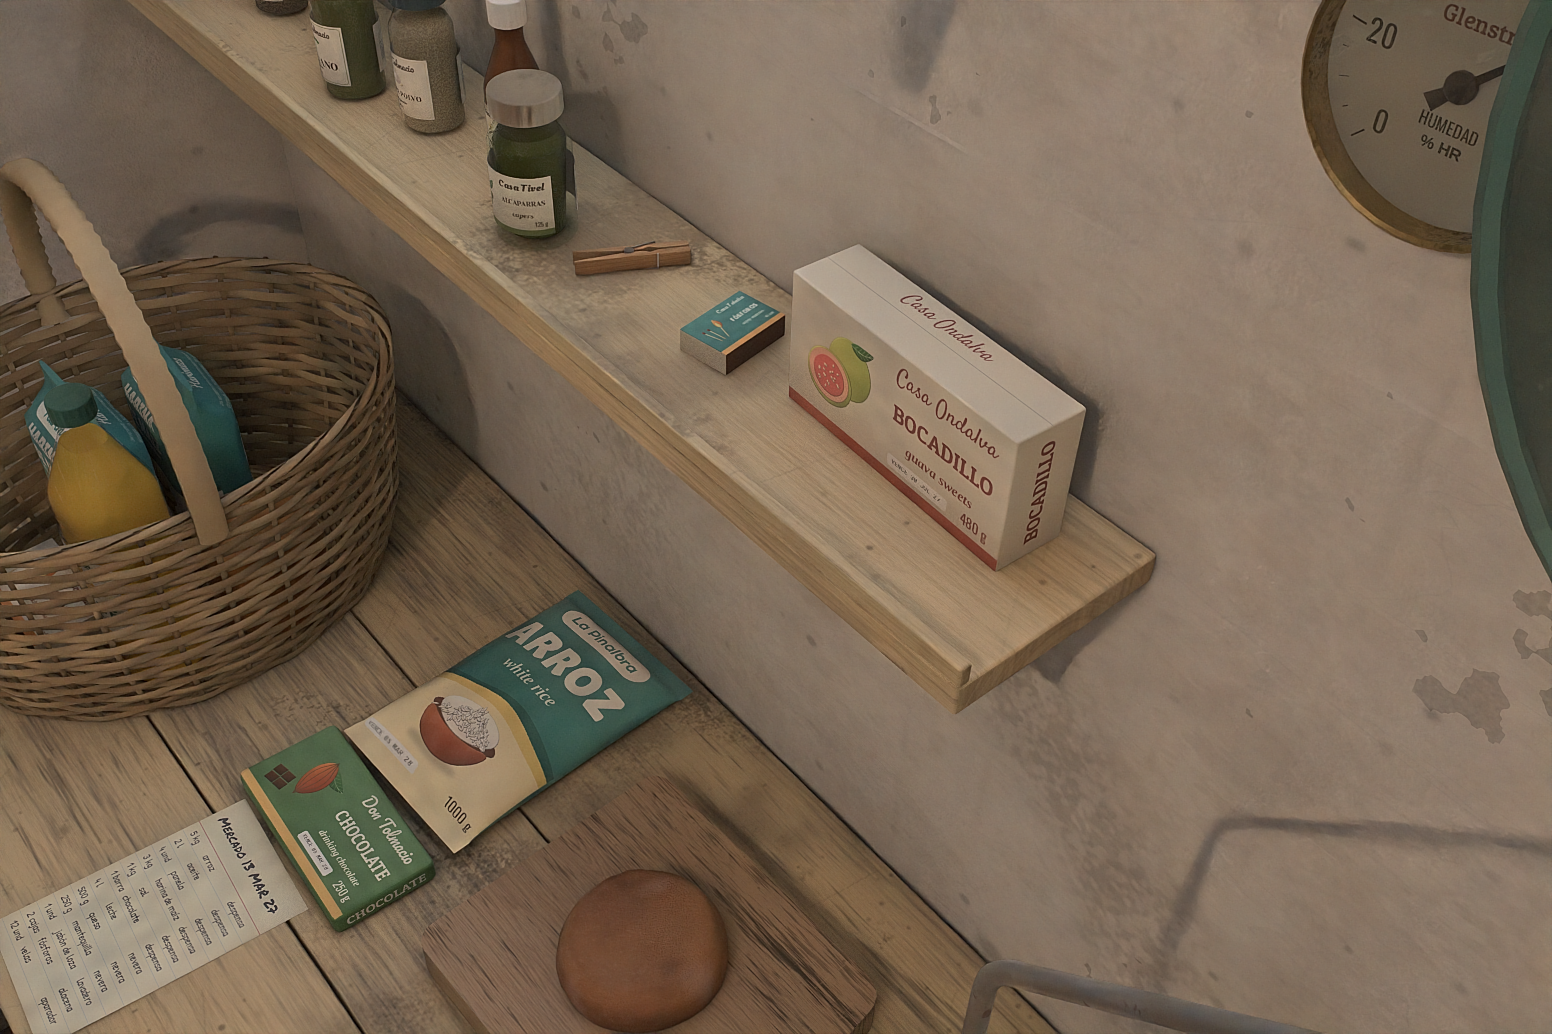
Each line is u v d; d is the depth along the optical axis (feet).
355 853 3.699
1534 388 0.739
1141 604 2.616
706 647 4.110
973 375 2.400
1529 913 2.240
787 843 3.831
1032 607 2.420
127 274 4.331
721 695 4.171
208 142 4.819
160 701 4.043
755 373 2.841
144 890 3.695
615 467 4.063
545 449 4.387
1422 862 2.363
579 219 3.208
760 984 3.433
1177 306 2.256
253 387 4.659
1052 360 2.522
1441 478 2.026
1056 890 3.243
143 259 4.895
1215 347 2.233
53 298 4.262
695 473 2.656
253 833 3.819
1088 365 2.460
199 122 4.764
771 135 2.862
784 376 2.836
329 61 3.470
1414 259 1.915
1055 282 2.436
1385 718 2.291
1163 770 2.771
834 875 3.766
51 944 3.586
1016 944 3.483
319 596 4.131
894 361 2.461
